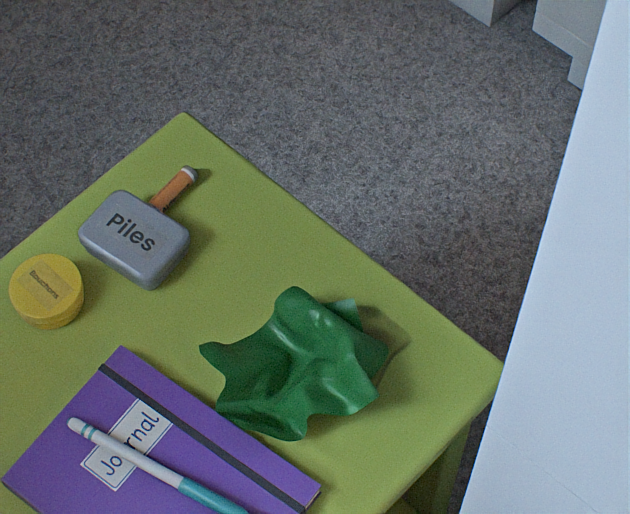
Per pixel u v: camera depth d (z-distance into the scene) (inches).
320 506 31.93
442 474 38.89
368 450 32.75
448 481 40.52
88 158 56.00
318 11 60.63
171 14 60.61
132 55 59.22
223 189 37.19
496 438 24.02
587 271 17.56
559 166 55.61
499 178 55.27
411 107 57.41
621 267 16.85
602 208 16.23
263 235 36.32
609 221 16.32
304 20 60.31
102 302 35.16
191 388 33.73
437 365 34.06
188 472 31.86
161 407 32.81
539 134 56.57
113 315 34.94
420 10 60.64
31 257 34.89
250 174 37.47
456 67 58.69
